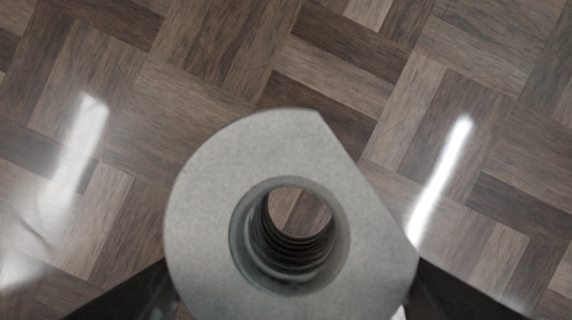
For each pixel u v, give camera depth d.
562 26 0.231
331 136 0.106
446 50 0.230
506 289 0.238
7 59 0.226
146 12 0.226
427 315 0.100
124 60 0.227
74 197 0.231
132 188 0.231
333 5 0.228
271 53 0.229
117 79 0.228
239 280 0.109
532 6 0.230
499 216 0.236
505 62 0.231
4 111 0.228
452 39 0.230
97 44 0.227
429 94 0.232
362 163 0.233
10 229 0.231
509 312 0.092
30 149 0.229
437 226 0.236
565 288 0.239
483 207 0.236
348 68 0.230
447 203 0.235
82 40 0.226
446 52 0.230
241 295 0.109
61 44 0.226
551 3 0.230
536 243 0.237
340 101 0.231
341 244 0.109
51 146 0.229
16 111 0.228
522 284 0.238
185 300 0.110
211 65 0.228
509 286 0.238
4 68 0.226
